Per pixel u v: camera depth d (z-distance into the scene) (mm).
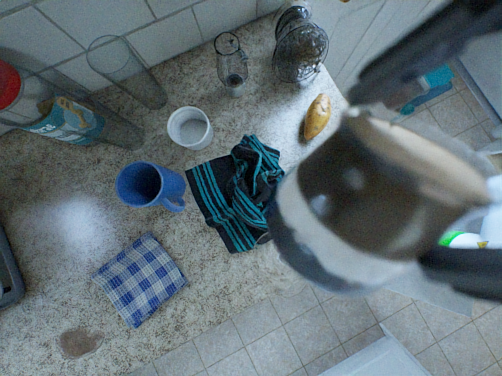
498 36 1164
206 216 354
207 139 347
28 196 358
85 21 270
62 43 281
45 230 351
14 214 354
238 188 316
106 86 380
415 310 1197
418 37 58
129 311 325
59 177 362
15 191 359
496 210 385
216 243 351
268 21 403
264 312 1190
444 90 1363
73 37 281
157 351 329
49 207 356
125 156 368
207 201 355
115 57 336
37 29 254
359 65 931
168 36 346
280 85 387
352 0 496
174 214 356
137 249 334
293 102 383
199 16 339
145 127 375
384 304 1200
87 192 359
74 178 362
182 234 352
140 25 308
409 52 58
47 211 355
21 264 344
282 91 385
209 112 379
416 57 57
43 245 348
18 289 326
